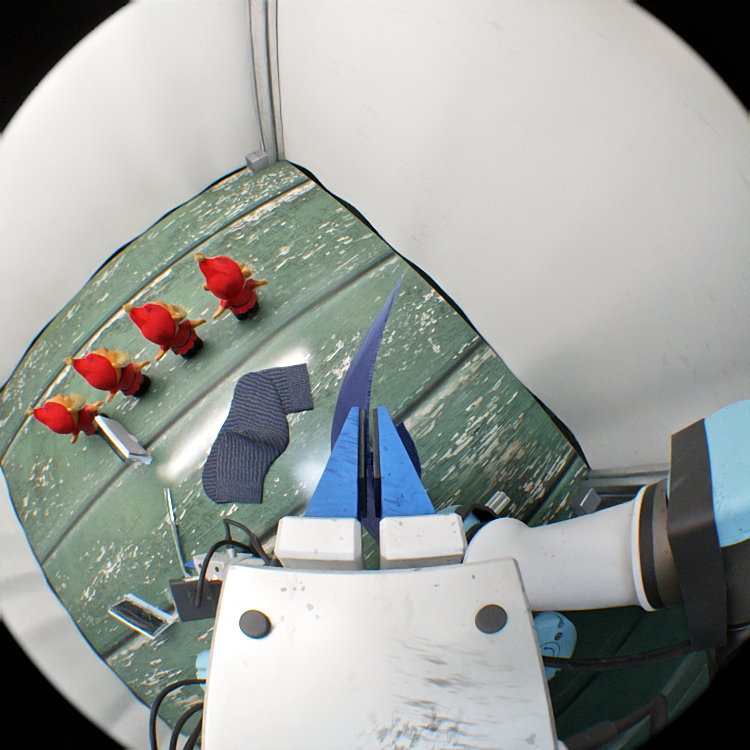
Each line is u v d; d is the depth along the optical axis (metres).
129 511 0.370
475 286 0.469
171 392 0.433
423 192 0.402
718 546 0.057
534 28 0.129
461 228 0.408
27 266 0.291
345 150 0.456
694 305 0.195
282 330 0.484
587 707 0.294
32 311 0.360
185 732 0.234
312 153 0.533
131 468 0.390
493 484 0.462
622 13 0.061
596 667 0.107
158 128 0.340
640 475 0.360
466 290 0.493
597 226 0.244
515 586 0.051
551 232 0.297
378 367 0.489
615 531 0.122
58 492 0.343
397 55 0.245
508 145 0.260
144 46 0.177
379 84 0.302
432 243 0.477
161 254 0.494
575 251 0.285
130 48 0.161
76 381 0.405
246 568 0.054
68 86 0.130
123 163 0.342
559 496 0.469
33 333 0.392
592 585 0.119
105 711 0.143
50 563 0.292
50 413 0.266
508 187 0.302
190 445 0.417
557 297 0.347
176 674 0.291
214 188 0.551
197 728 0.101
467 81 0.223
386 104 0.323
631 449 0.383
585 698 0.322
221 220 0.529
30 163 0.175
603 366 0.349
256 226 0.533
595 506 0.435
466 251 0.433
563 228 0.280
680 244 0.175
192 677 0.297
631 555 0.102
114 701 0.184
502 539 0.200
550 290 0.350
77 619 0.270
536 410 0.505
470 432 0.480
